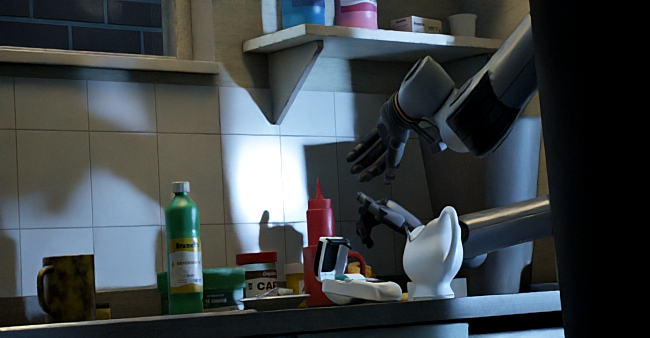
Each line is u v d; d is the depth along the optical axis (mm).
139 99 2929
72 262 2363
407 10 3416
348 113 3268
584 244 610
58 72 2830
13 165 2745
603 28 590
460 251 2691
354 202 3257
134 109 2920
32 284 2750
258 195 3094
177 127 2980
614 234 592
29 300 2734
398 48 3197
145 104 2937
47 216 2781
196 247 2687
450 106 2441
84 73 2865
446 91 2757
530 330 2806
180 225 2679
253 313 2317
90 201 2841
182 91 2995
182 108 2992
